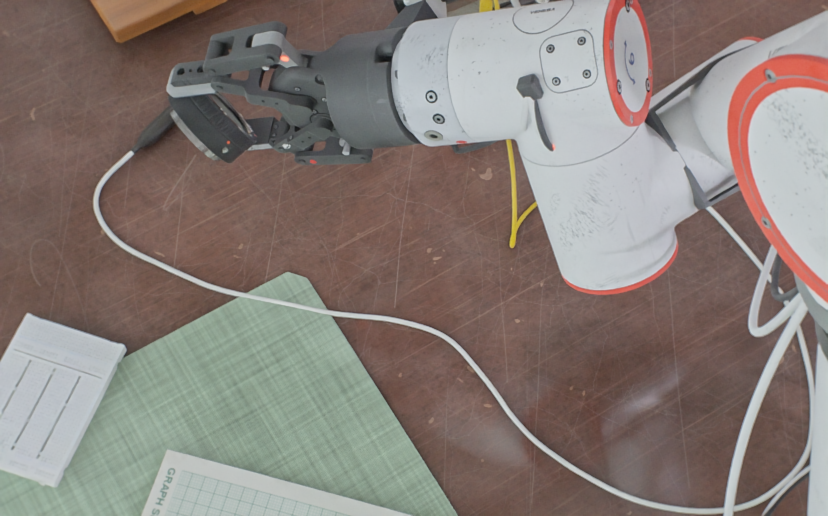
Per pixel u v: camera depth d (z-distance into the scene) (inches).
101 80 46.12
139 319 42.15
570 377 41.46
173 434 40.40
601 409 41.01
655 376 41.52
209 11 47.50
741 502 39.78
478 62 31.57
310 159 37.59
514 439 40.53
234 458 40.09
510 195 44.33
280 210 43.96
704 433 40.72
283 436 40.41
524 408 40.98
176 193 44.19
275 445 40.28
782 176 19.45
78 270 42.88
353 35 34.16
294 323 42.08
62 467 39.52
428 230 43.70
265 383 41.17
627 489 39.90
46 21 47.17
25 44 46.73
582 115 31.13
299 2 47.74
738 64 32.16
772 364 25.28
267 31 33.34
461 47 31.87
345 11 47.59
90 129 45.24
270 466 39.99
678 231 43.81
